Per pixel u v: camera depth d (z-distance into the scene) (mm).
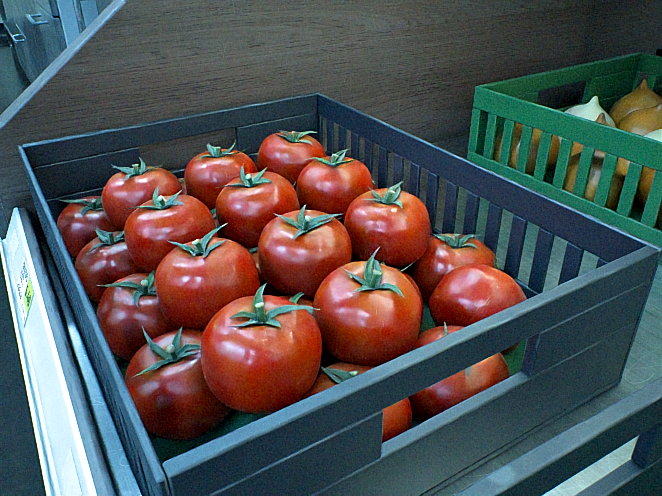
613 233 358
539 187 604
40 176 511
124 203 458
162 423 323
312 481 252
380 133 543
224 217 439
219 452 214
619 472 265
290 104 611
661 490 294
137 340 378
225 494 225
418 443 285
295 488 247
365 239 413
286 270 379
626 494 268
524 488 206
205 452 214
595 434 219
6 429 1216
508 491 201
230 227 439
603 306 327
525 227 422
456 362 271
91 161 529
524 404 328
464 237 450
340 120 598
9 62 4163
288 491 246
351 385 243
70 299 418
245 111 588
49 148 505
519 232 426
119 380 247
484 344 277
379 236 408
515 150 630
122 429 308
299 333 299
